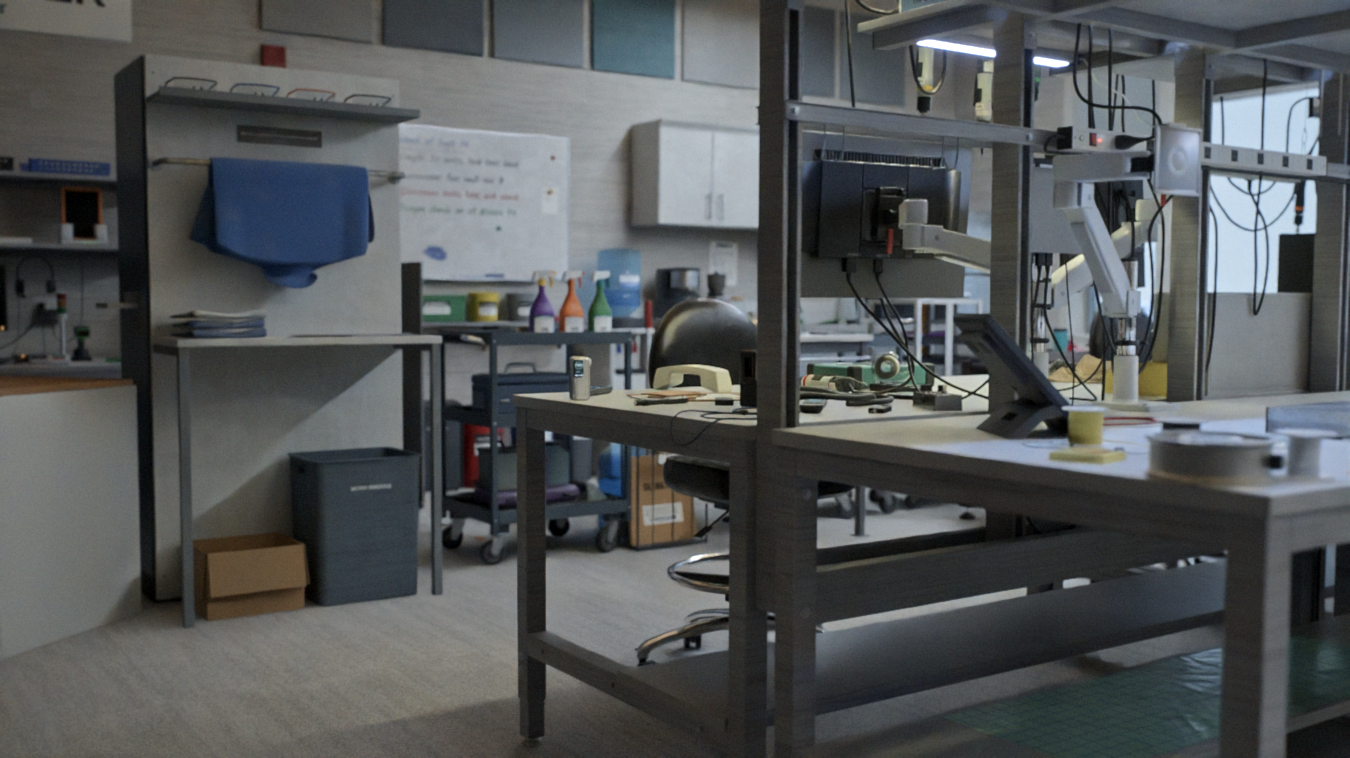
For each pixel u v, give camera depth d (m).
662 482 5.507
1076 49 2.602
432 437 4.522
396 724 3.156
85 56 6.207
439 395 4.520
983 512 6.403
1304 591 3.264
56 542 3.906
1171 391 2.878
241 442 4.508
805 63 8.653
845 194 2.704
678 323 3.639
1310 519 1.489
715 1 8.216
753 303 8.541
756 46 8.417
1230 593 1.479
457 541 5.415
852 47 8.877
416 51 7.143
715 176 7.919
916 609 4.362
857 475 2.005
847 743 2.189
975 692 3.430
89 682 3.497
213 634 4.006
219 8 6.542
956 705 3.318
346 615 4.255
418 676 3.562
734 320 3.753
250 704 3.309
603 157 7.849
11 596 3.736
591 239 7.833
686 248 8.227
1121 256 2.873
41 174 5.813
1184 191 2.232
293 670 3.617
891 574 2.286
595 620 4.197
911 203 2.532
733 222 8.014
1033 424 2.025
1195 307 2.821
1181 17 2.593
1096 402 2.623
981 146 2.517
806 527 2.152
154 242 4.311
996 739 2.211
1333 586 3.439
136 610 4.266
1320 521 1.501
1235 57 3.041
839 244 2.712
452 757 2.928
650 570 4.987
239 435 4.503
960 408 2.548
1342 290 3.175
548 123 7.626
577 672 2.773
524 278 7.509
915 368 3.242
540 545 2.971
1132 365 2.606
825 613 2.204
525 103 7.534
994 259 2.538
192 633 4.018
